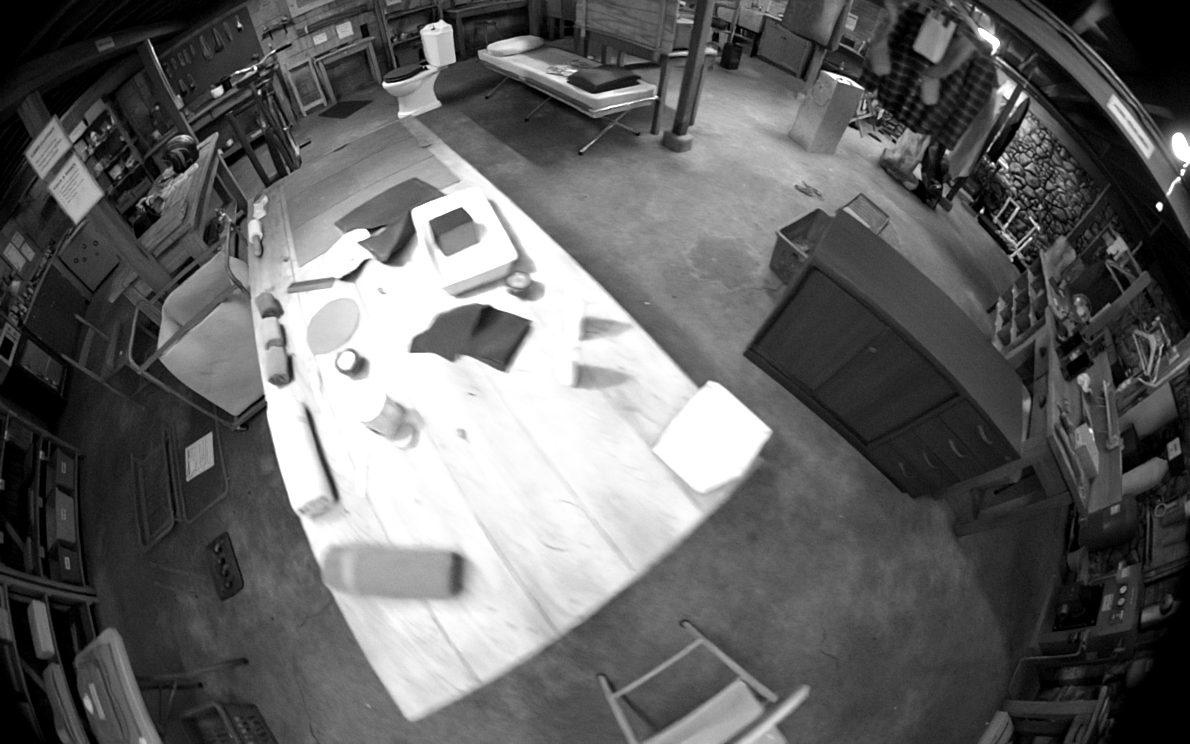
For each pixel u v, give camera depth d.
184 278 2.034
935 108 1.026
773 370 1.596
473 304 0.772
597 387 0.746
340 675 1.014
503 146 2.603
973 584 1.097
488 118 2.869
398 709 0.979
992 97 1.200
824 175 2.685
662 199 2.298
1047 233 2.214
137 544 1.071
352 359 0.722
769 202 2.372
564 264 0.897
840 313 1.181
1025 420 1.141
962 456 0.939
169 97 1.220
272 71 2.397
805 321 1.336
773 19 3.810
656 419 0.715
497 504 0.633
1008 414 0.789
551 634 0.530
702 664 1.108
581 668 1.113
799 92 3.592
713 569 1.288
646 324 1.814
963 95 0.849
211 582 1.095
